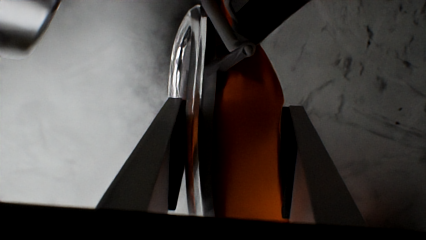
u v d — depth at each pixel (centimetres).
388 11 21.8
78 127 22.2
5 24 14.6
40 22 14.8
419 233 8.5
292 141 16.1
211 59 16.8
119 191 12.7
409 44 22.6
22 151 22.4
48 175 23.0
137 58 21.3
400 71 23.1
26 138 22.1
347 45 22.3
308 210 12.9
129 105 22.1
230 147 16.3
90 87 21.6
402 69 23.1
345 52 22.4
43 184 23.2
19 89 21.2
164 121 16.7
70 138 22.4
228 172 16.4
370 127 24.1
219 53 17.9
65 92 21.5
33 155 22.5
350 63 22.6
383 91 23.4
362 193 25.7
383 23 22.0
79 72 21.2
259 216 16.8
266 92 15.9
